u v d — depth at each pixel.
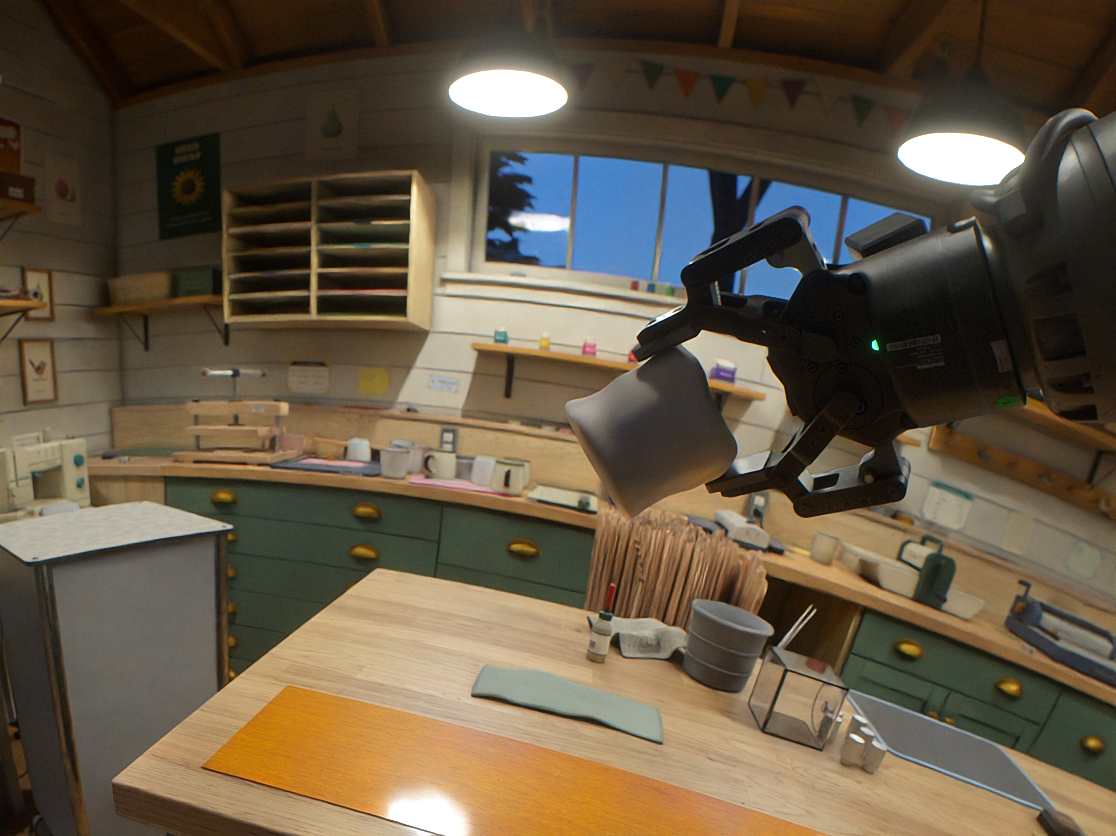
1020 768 0.544
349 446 2.064
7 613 1.430
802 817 0.456
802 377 0.193
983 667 1.125
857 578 1.376
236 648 2.330
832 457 1.500
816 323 0.170
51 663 1.214
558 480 1.967
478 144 1.495
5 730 1.816
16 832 1.910
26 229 1.794
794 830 0.440
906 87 0.740
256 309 2.087
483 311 1.817
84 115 1.731
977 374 0.123
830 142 0.953
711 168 1.219
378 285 1.906
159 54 1.599
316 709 0.585
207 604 1.331
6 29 1.284
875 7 0.631
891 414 0.173
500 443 1.991
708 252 0.190
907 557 1.294
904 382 0.147
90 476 2.184
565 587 1.682
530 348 1.701
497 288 1.740
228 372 1.889
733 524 1.430
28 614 1.255
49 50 1.450
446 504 1.716
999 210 0.083
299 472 1.838
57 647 1.201
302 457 2.218
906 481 0.189
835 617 1.412
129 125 1.833
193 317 2.270
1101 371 0.085
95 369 2.398
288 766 0.508
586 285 1.586
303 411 2.242
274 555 2.060
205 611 1.338
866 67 0.800
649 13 0.981
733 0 0.791
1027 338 0.101
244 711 0.584
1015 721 1.123
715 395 1.606
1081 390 0.095
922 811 0.465
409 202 1.508
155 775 0.502
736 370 1.524
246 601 2.205
